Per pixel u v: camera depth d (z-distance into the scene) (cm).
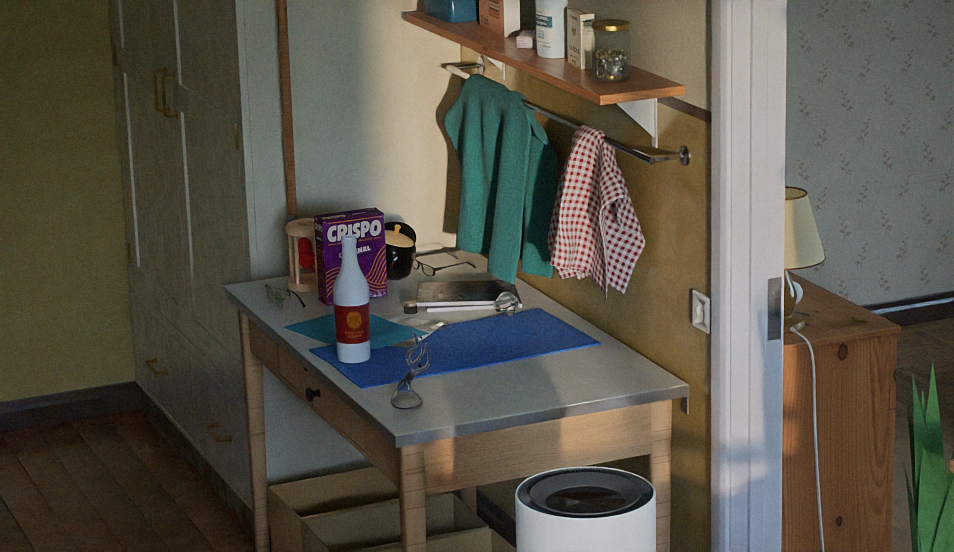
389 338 540.8
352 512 577.7
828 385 531.4
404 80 602.0
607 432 505.8
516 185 556.6
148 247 698.1
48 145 703.5
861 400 536.0
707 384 502.5
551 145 552.7
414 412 494.2
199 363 658.3
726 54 472.9
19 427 720.3
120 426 719.9
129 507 656.6
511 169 556.5
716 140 480.6
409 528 491.5
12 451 702.7
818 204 768.5
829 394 532.1
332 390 515.8
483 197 577.9
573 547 390.9
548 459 501.7
